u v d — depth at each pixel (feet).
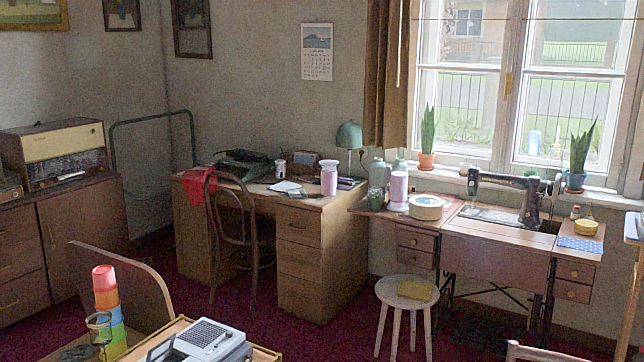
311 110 10.859
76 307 10.306
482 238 7.530
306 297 9.495
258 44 11.142
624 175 8.189
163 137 13.134
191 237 10.793
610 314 8.740
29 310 9.042
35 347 9.032
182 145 13.195
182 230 10.888
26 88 9.925
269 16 10.812
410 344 8.952
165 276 11.578
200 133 12.747
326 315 9.623
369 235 10.894
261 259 12.380
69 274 9.624
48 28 10.052
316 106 10.768
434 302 7.801
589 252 7.015
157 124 12.895
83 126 9.756
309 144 11.108
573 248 7.119
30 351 8.921
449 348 9.036
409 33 8.772
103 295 5.606
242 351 5.059
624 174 8.185
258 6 10.892
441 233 8.027
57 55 10.359
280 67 10.994
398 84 8.684
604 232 7.713
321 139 10.913
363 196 10.242
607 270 8.586
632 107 8.019
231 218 11.060
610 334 8.823
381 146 9.369
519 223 7.975
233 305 10.395
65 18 10.323
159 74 12.701
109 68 11.447
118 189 10.289
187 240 10.885
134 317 6.326
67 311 10.162
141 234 13.006
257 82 11.419
